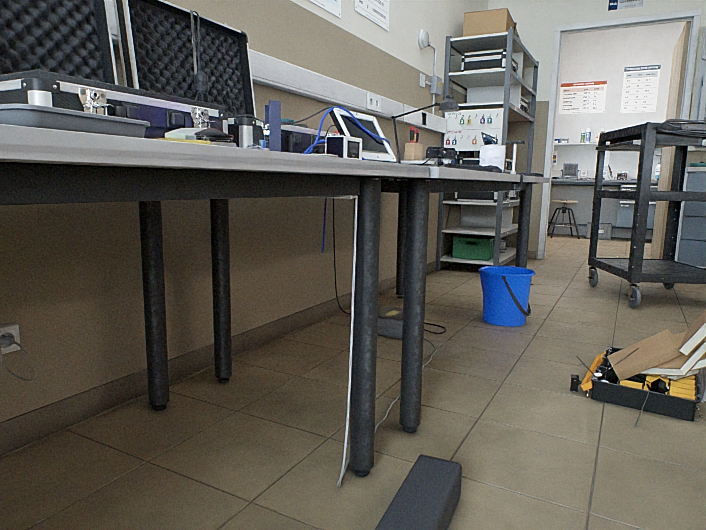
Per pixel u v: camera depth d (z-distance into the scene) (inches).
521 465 50.94
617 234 280.90
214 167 23.07
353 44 105.42
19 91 28.89
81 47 45.74
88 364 59.18
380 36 115.63
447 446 54.35
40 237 53.02
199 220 72.32
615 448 54.59
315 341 88.99
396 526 36.54
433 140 151.46
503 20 148.28
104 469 48.87
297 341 88.83
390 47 120.61
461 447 54.20
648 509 44.37
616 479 48.82
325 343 88.00
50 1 43.24
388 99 117.60
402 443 54.79
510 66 144.83
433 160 133.05
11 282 50.92
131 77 50.14
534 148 187.22
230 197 29.14
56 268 54.81
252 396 65.94
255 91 80.22
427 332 95.60
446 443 54.97
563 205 291.94
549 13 178.97
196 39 59.10
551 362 80.70
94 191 21.77
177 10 55.47
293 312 95.16
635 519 43.01
